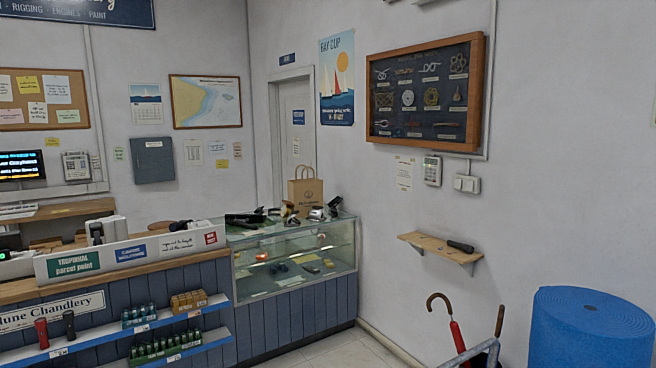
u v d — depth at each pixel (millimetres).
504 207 1802
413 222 2351
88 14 3508
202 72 4143
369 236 2766
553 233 1617
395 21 2289
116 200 3880
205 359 2313
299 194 2751
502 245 1835
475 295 2007
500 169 1798
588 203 1487
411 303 2453
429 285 2293
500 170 1799
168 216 4178
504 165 1778
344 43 2758
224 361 2385
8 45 3258
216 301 2199
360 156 2751
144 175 3890
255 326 2476
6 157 3274
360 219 2840
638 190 1343
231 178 4498
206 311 2109
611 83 1377
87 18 3508
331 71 2944
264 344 2533
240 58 4343
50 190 3545
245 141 4523
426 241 2137
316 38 3088
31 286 1803
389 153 2472
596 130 1435
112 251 1947
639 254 1362
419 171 2257
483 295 1963
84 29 3504
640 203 1342
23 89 3341
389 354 2653
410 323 2483
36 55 3368
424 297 2342
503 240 1827
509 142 1743
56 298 1848
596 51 1406
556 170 1577
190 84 4075
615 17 1344
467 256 1908
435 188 2164
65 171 3533
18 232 1876
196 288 2216
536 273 1703
